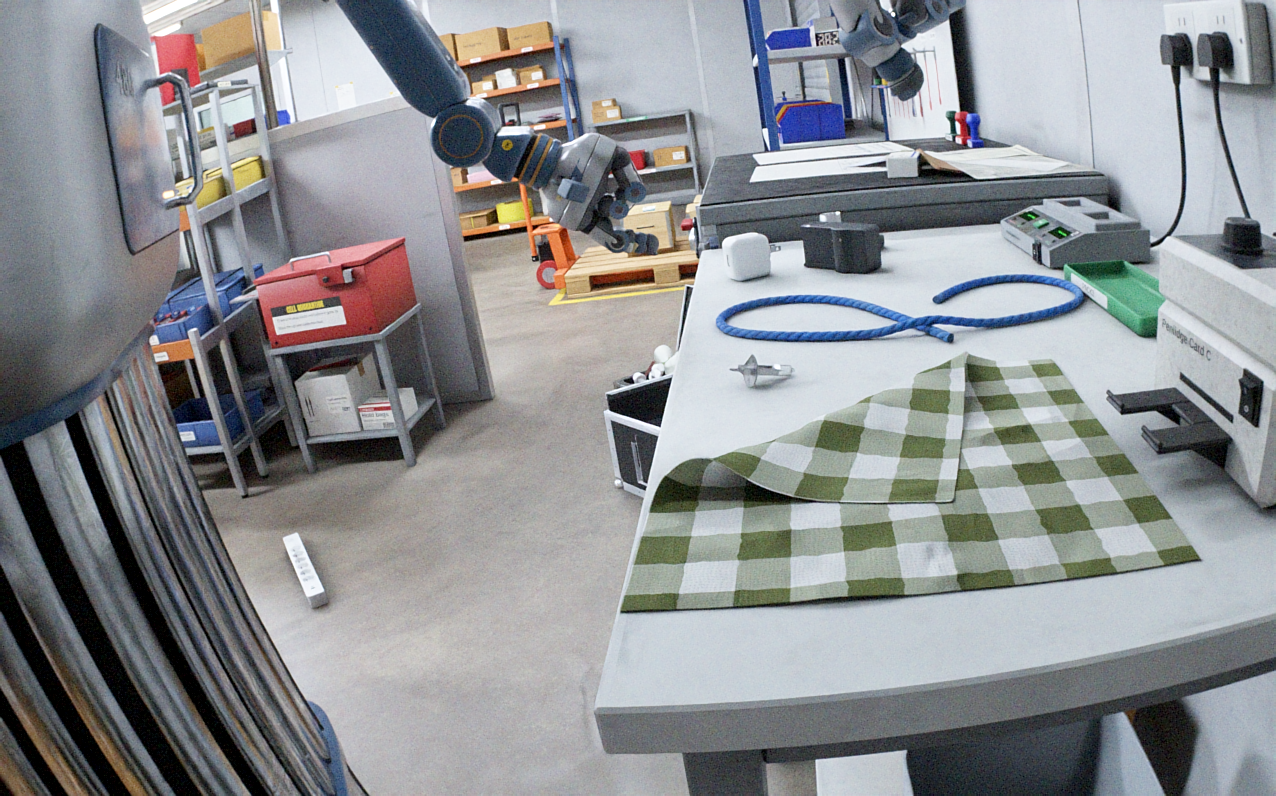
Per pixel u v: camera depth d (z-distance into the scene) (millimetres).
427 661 1774
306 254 3255
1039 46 1214
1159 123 845
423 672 1736
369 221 3174
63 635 342
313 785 523
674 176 7797
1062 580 327
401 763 1455
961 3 450
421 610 1979
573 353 3822
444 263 3207
